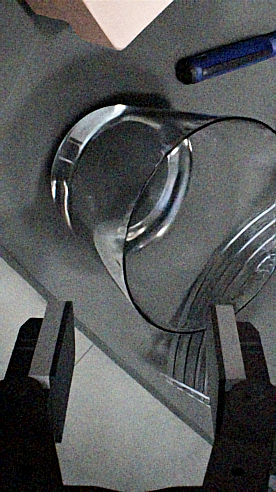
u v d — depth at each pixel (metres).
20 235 0.291
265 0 0.354
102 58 0.294
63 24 0.275
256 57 0.342
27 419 0.136
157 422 1.794
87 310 0.331
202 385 0.377
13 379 0.148
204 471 2.029
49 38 0.272
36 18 0.265
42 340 0.165
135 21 0.224
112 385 1.628
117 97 0.306
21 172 0.282
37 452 0.121
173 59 0.323
